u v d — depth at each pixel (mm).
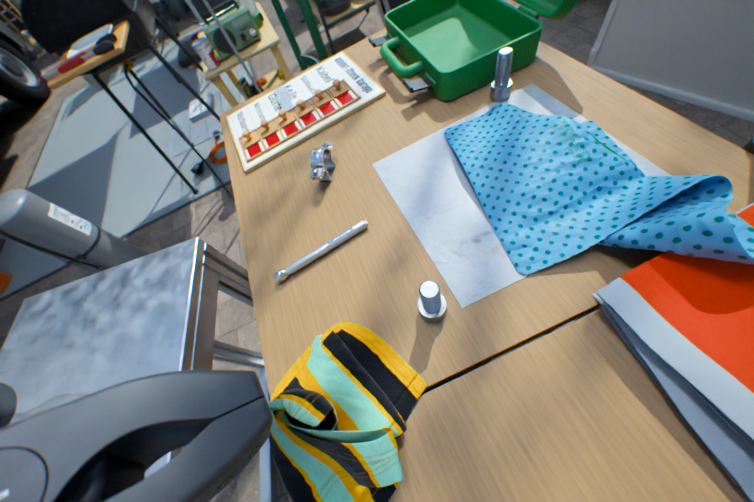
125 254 1389
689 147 326
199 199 1770
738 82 1075
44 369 376
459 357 285
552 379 257
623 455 223
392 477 227
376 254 366
